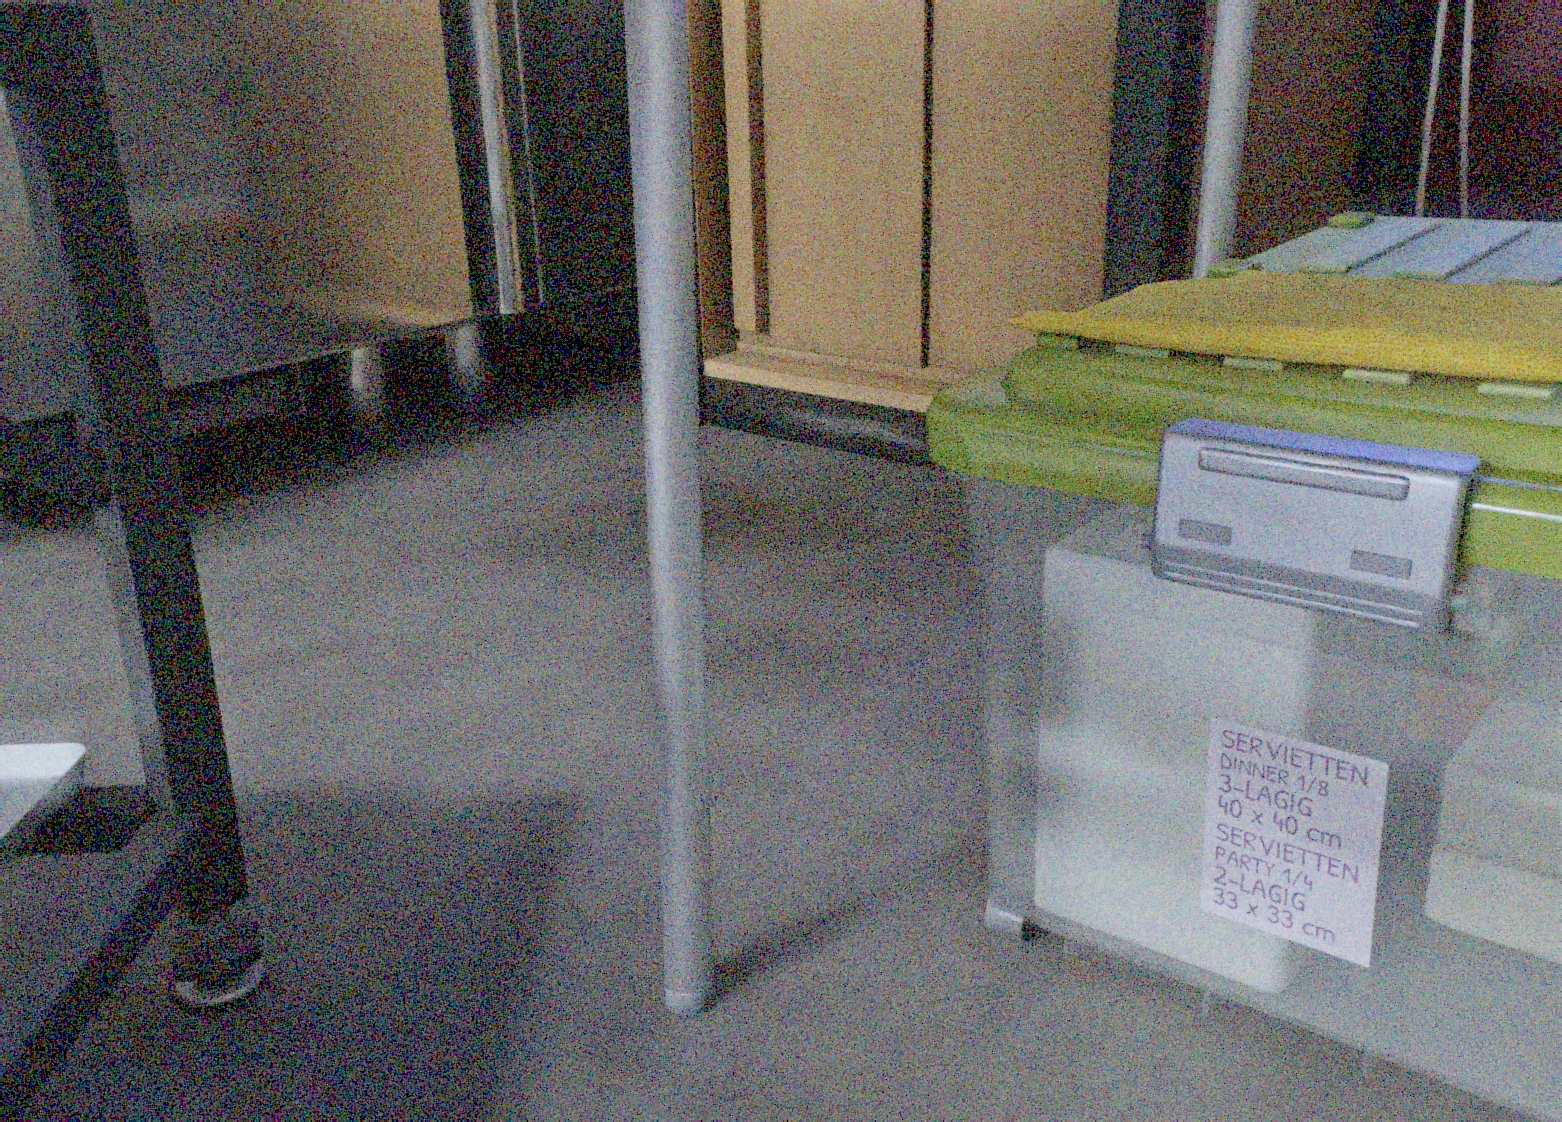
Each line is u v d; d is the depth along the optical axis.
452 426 1.824
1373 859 0.679
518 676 1.155
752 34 1.664
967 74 1.550
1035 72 1.504
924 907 0.855
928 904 0.858
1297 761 0.685
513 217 1.690
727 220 1.760
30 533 1.493
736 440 1.740
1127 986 0.787
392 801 0.983
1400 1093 0.714
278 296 1.501
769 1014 0.771
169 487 0.710
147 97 1.367
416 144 1.592
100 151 0.658
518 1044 0.756
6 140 1.286
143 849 0.724
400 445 1.752
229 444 1.770
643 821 0.950
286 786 1.007
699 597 0.700
